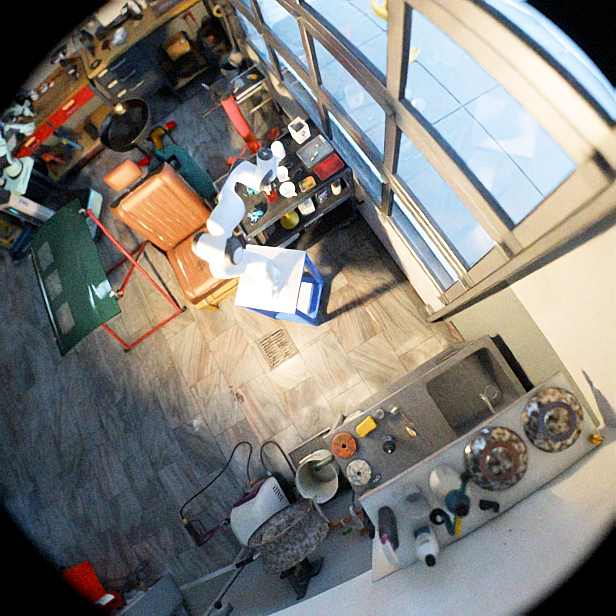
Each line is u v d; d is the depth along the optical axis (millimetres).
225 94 1999
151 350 2987
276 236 2355
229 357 2840
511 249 1040
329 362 2681
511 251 1047
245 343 2833
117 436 2926
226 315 2903
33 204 2562
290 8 1392
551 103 579
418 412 1687
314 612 1136
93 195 3137
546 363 1362
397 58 959
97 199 3194
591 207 585
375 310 2677
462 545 1053
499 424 1128
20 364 3276
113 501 2840
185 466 2767
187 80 3197
